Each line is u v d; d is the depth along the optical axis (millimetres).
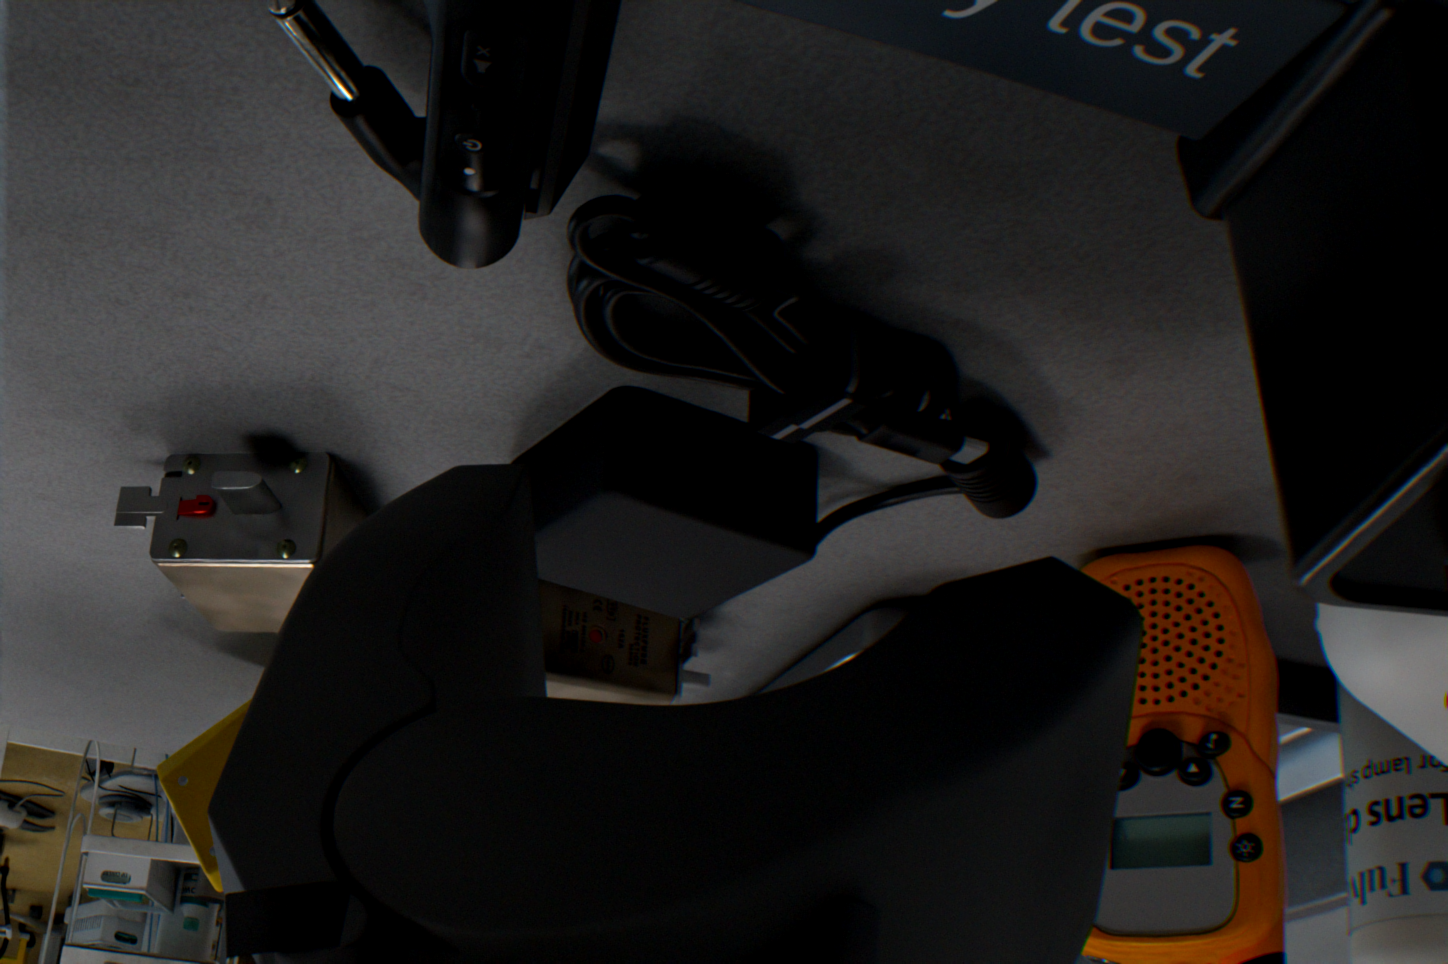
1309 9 162
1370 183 190
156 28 289
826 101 269
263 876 197
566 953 180
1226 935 335
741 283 296
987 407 344
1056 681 197
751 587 388
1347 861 375
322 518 422
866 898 186
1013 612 213
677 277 298
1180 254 281
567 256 328
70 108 316
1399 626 272
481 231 269
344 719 218
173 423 430
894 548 414
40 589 563
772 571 378
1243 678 353
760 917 180
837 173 285
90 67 303
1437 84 176
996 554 406
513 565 267
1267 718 348
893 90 262
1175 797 354
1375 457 188
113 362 406
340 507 433
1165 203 270
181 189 333
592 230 318
